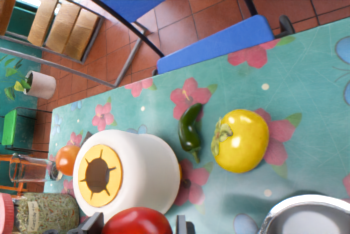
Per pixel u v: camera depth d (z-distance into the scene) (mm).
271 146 118
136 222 122
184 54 441
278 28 314
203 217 192
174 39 819
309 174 77
